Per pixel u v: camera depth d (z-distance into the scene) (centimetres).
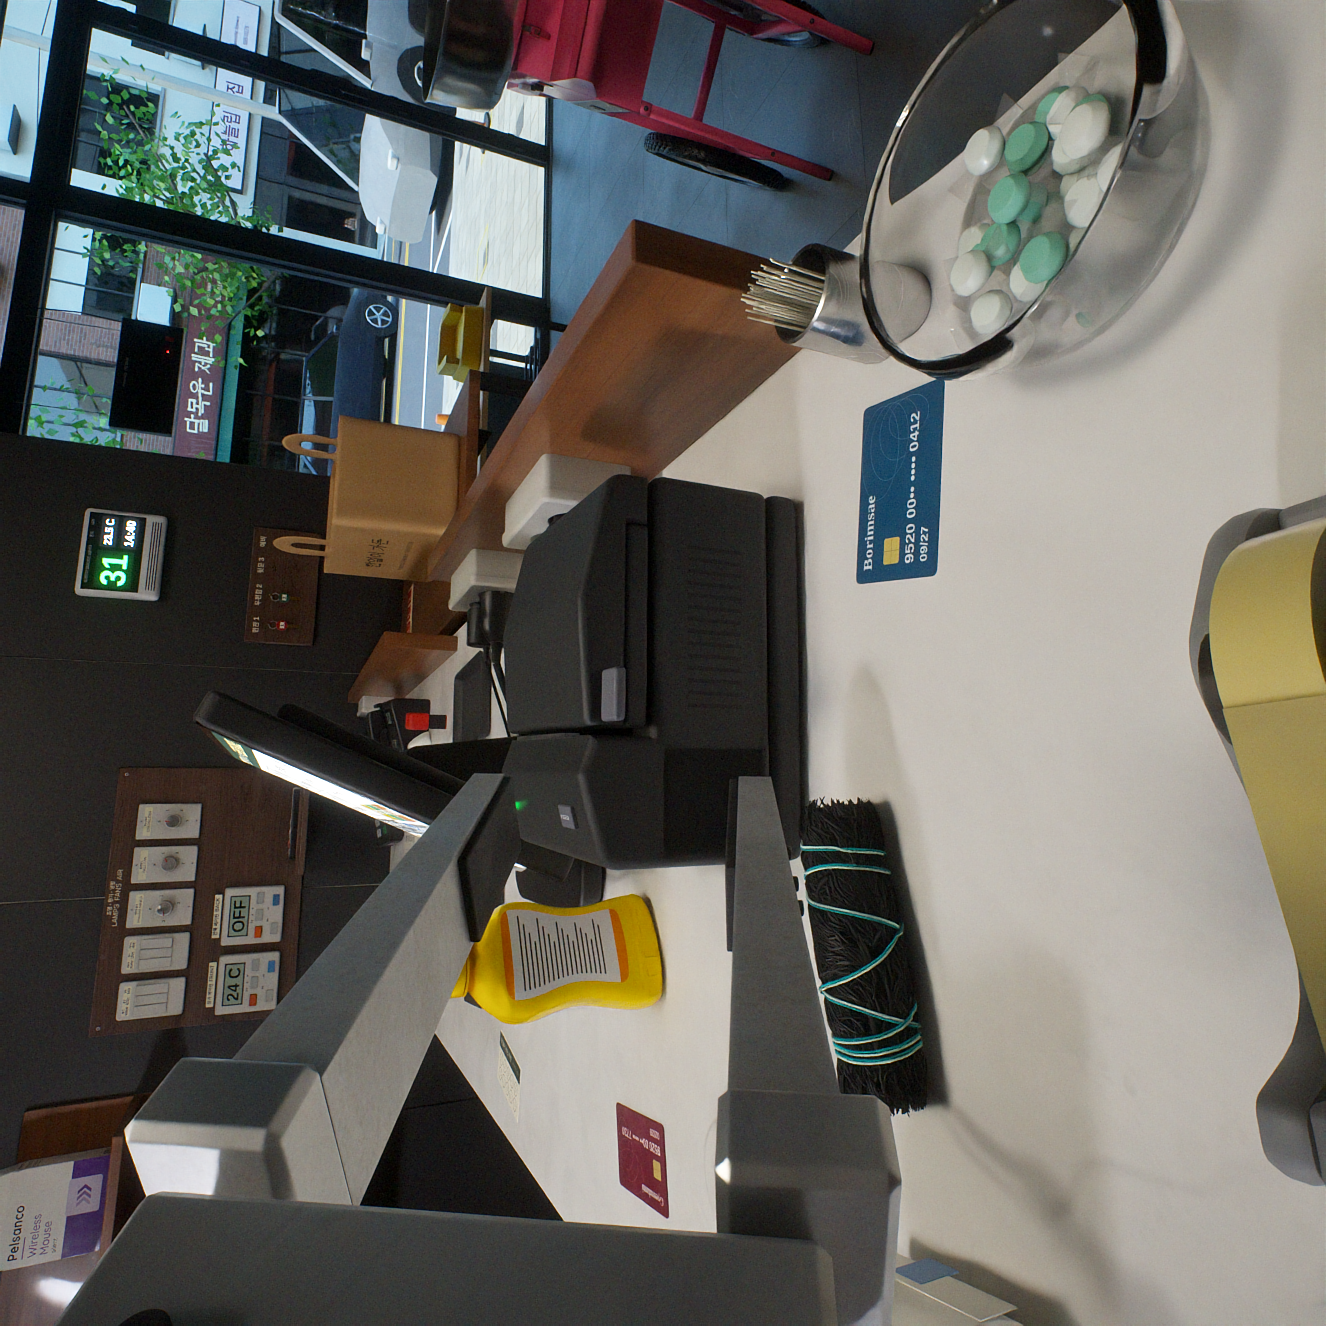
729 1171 8.8
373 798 54.0
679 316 41.9
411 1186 184.4
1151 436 26.0
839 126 205.6
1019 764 29.9
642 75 182.2
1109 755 26.6
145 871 173.0
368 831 194.5
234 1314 7.7
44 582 176.8
